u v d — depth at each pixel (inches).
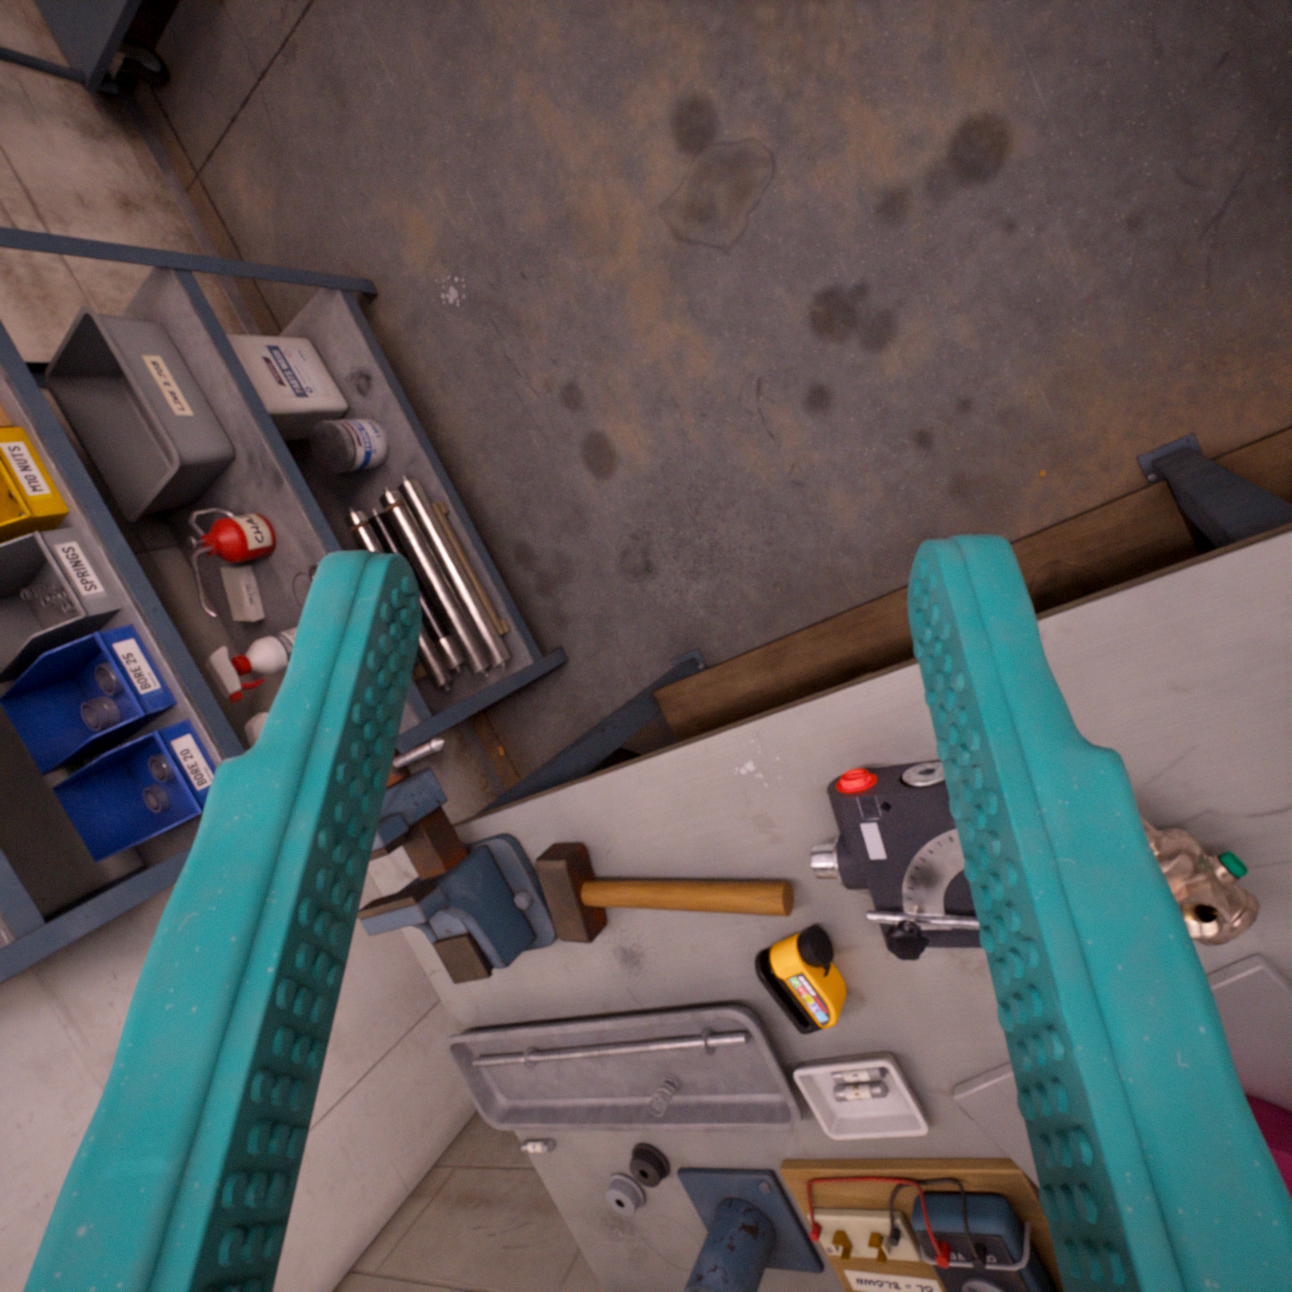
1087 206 45.85
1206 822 21.11
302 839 3.39
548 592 72.68
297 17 65.84
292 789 3.50
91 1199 2.64
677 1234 37.26
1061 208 46.43
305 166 70.19
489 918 32.48
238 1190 2.75
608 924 32.82
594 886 31.05
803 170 52.05
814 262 53.50
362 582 4.25
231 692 51.31
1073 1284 2.81
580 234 60.47
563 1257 47.14
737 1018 29.57
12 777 50.27
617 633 70.57
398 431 68.82
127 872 53.44
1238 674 19.71
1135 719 21.12
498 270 64.65
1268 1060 21.69
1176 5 41.53
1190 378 46.16
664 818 29.65
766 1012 30.36
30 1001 47.14
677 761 28.54
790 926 28.54
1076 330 47.96
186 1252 2.56
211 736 45.49
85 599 43.73
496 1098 40.09
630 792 30.02
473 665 70.12
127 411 60.38
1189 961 2.90
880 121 49.21
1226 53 41.23
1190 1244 2.41
